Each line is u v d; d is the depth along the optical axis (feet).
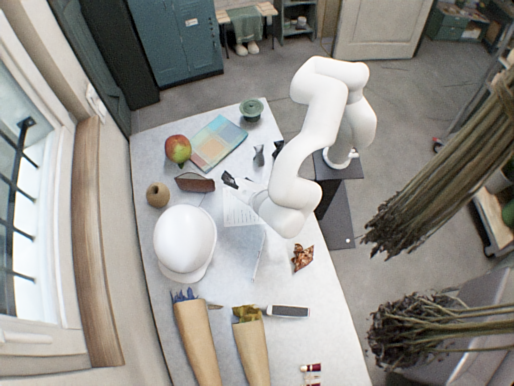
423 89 7.753
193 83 8.063
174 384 2.484
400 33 7.283
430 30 8.849
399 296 5.276
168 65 7.084
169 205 3.372
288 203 2.112
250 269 3.015
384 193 6.300
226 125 3.766
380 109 7.377
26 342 0.895
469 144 0.474
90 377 1.350
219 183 3.463
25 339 0.890
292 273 2.973
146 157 3.683
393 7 6.313
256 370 2.339
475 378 2.611
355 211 6.157
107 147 3.061
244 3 7.647
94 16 4.688
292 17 8.194
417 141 6.888
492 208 5.286
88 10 4.483
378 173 6.527
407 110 7.359
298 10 8.217
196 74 7.695
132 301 2.564
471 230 5.722
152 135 3.834
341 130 3.385
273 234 3.167
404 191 0.748
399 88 7.749
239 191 2.627
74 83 2.347
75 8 3.981
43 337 1.045
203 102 7.696
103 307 1.876
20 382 0.749
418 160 6.636
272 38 8.174
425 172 0.639
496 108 0.376
